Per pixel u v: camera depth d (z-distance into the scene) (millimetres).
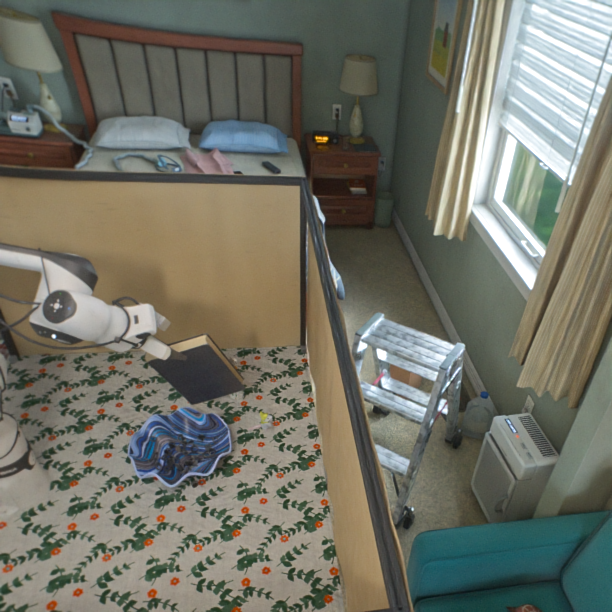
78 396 1763
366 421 934
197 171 3816
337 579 1382
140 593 1306
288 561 1405
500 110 2973
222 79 4207
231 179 1621
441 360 2313
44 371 1833
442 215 3277
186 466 1590
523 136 2757
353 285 4168
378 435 3020
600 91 2133
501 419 2461
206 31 4100
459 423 3157
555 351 2157
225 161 3989
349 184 4766
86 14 3938
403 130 4622
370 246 4662
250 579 1360
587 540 1840
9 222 1604
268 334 2015
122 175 1557
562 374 2221
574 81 2285
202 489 1544
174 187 1630
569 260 1970
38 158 4017
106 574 1332
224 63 4141
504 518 2485
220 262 1806
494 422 2470
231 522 1474
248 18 4100
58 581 1307
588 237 1926
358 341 2374
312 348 1863
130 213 1651
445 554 1808
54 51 3890
